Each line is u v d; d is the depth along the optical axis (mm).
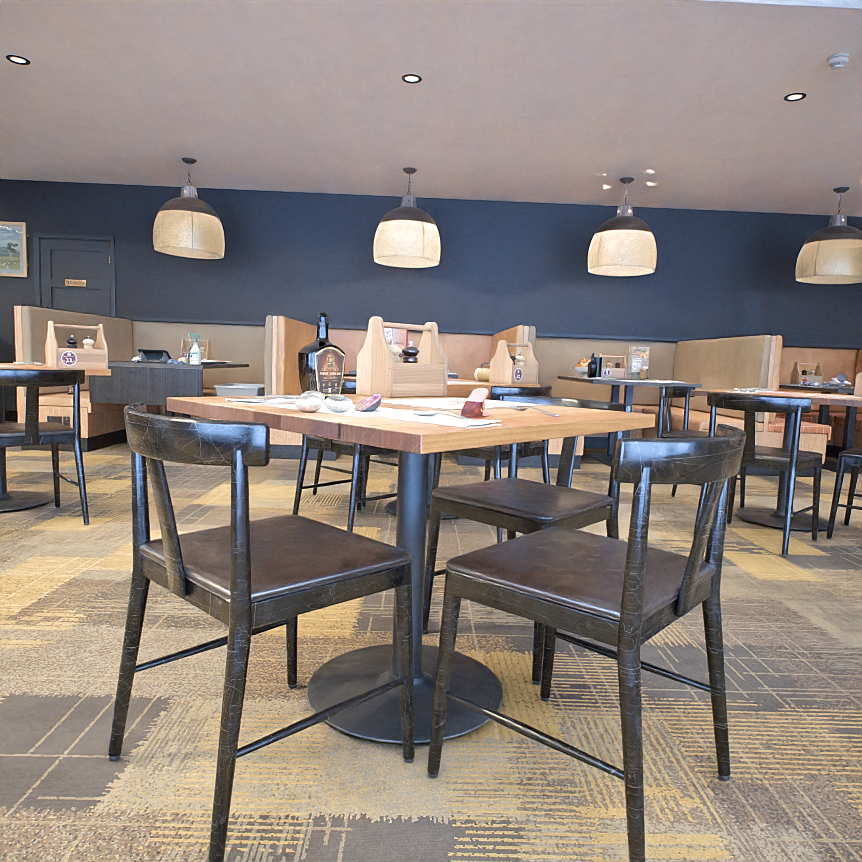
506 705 1639
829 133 4728
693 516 3831
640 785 1053
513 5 3194
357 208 7054
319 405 1301
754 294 7233
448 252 7123
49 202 6989
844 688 1796
